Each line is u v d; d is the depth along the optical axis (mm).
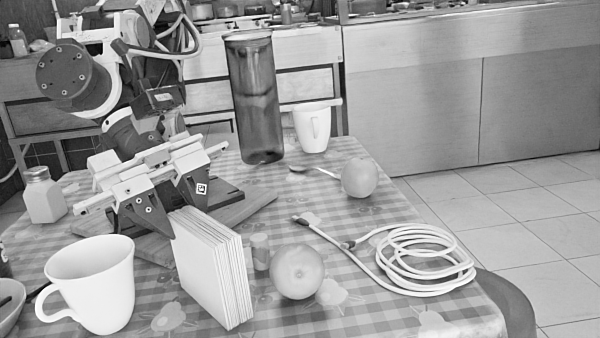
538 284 1649
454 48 2444
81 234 725
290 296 496
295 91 2467
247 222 716
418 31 2391
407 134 2614
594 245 1844
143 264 627
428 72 2498
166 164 527
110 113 537
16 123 2363
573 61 2569
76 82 456
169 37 733
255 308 512
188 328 491
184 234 495
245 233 682
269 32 885
